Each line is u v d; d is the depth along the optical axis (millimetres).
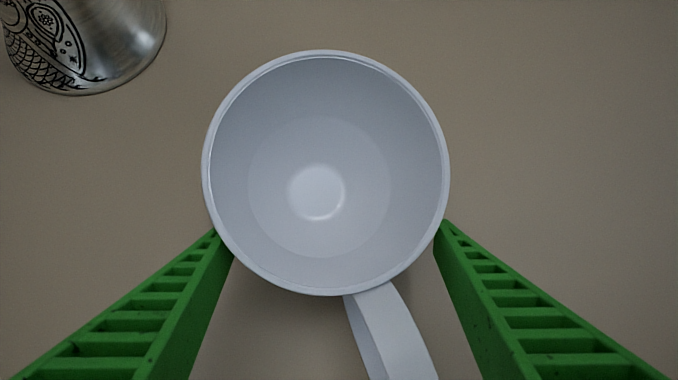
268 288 194
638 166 218
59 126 218
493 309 106
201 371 182
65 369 89
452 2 249
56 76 214
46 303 190
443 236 147
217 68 231
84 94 222
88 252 197
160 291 121
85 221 202
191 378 181
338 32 240
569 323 103
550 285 198
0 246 197
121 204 205
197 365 183
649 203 212
